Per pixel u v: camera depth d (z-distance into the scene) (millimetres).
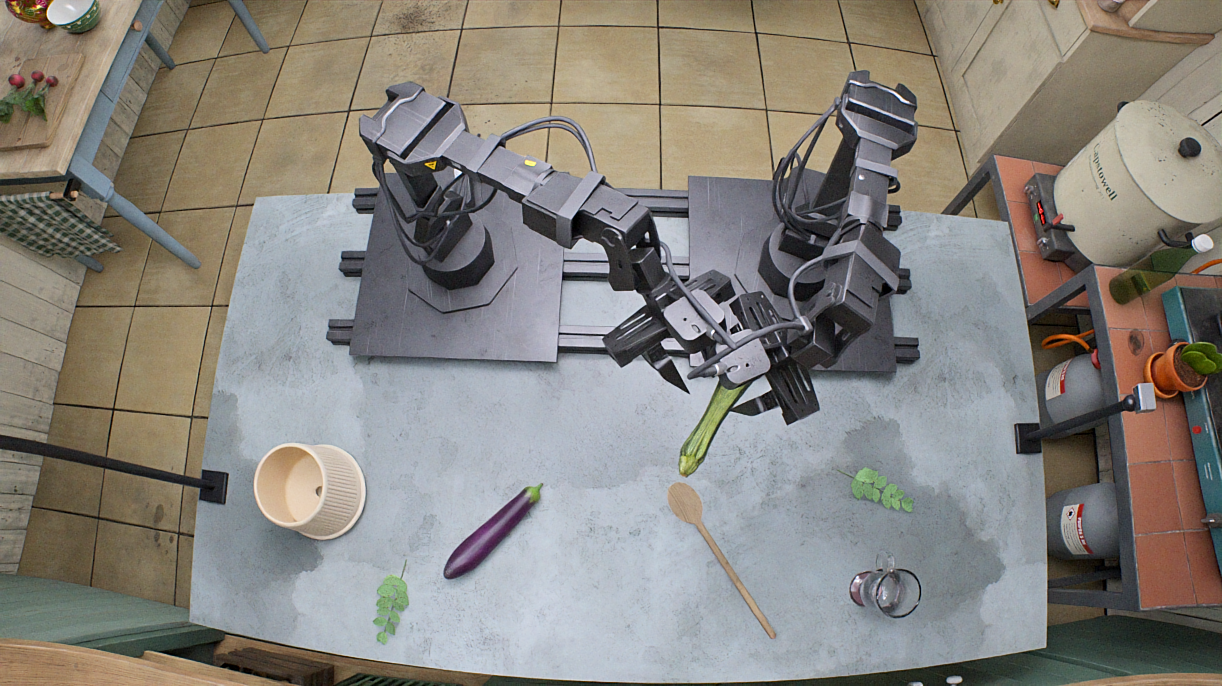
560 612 1007
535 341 1097
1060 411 1606
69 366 1942
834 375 1123
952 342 1139
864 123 696
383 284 1131
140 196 2157
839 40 2329
